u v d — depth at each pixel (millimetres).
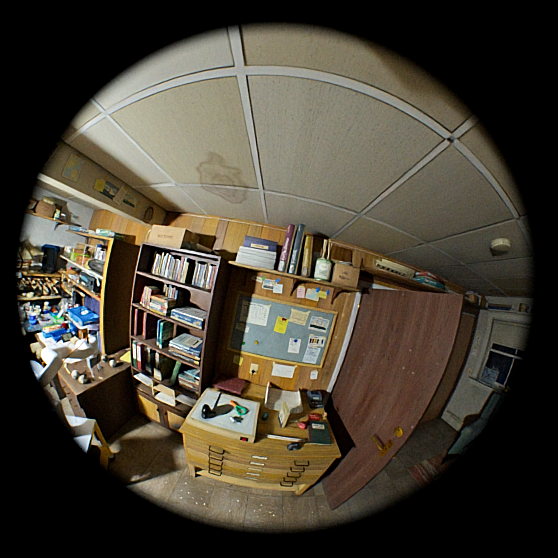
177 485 406
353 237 1118
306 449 586
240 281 1268
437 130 165
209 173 657
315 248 1276
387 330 859
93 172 434
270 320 1244
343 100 214
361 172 461
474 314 1236
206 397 829
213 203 1032
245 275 1232
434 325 531
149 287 1003
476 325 1228
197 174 669
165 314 967
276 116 311
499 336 785
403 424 449
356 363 1057
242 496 474
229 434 595
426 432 985
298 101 249
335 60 116
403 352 675
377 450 480
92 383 525
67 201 834
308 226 1147
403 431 423
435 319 534
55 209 649
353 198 644
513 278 436
